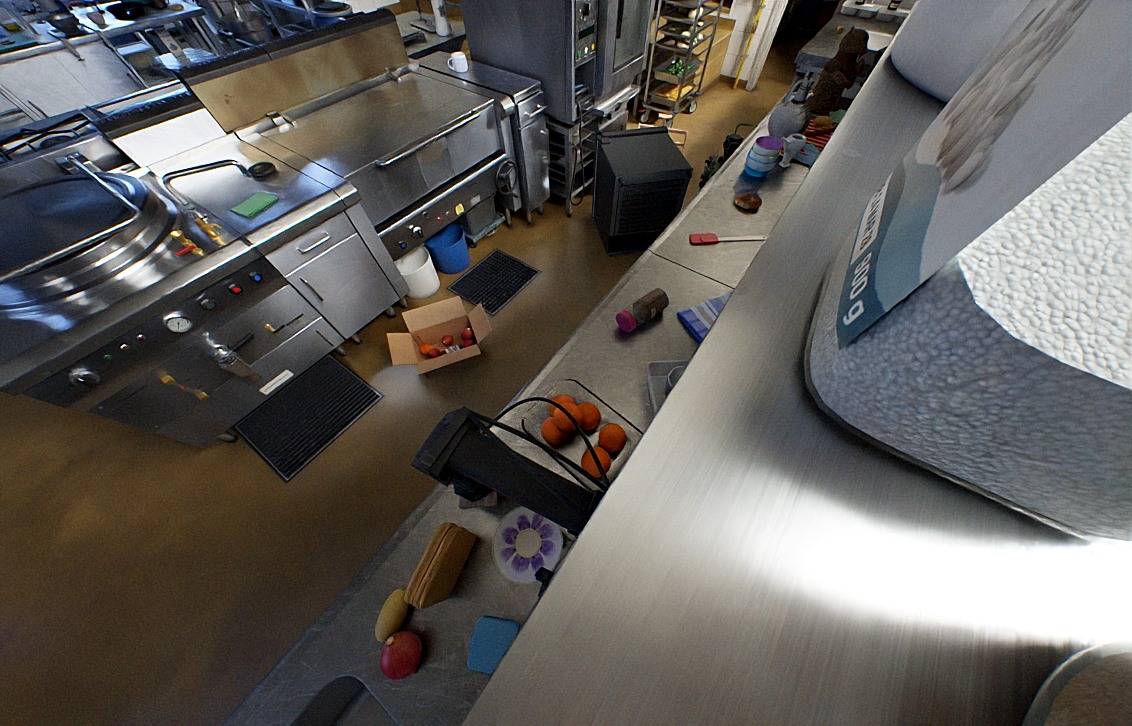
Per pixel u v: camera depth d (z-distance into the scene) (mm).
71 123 1798
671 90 3541
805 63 1991
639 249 2560
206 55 3216
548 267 2516
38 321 1083
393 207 1791
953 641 56
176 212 1340
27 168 1385
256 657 1346
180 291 1214
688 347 1041
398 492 1676
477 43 2177
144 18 2683
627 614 58
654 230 2435
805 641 56
